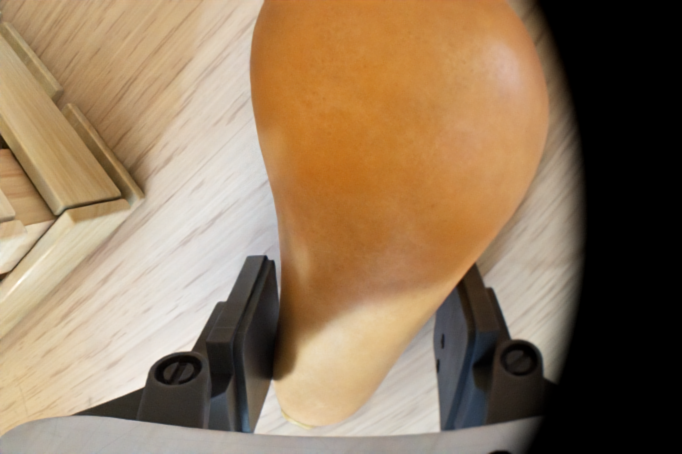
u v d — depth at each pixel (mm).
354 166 58
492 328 53
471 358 57
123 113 152
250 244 132
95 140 155
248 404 89
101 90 156
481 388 51
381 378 86
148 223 152
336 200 64
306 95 61
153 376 84
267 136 75
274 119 70
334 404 90
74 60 161
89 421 57
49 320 186
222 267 138
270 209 127
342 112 56
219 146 134
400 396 105
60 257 136
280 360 100
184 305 148
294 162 69
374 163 55
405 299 66
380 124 52
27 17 172
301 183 70
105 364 171
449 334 73
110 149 157
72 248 136
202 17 130
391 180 54
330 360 84
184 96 138
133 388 165
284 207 80
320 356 85
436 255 57
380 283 66
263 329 100
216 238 138
